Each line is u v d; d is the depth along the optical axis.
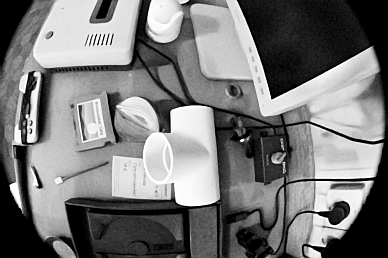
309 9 0.145
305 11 0.152
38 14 1.090
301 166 0.310
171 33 0.313
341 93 0.239
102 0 0.254
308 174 0.287
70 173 0.236
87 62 0.250
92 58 0.242
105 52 0.236
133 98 0.243
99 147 0.262
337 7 0.105
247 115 0.343
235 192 0.304
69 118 0.257
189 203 0.221
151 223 0.218
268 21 0.224
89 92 0.278
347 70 0.116
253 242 0.275
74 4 0.237
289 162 0.348
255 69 0.274
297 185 0.314
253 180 0.320
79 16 0.234
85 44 0.229
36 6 1.093
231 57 0.356
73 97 0.267
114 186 0.253
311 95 0.172
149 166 0.239
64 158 0.238
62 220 0.205
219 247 0.237
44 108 0.244
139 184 0.266
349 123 0.221
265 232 0.298
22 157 0.201
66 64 0.241
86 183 0.240
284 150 0.316
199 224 0.241
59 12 0.224
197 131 0.242
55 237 0.176
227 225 0.284
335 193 0.206
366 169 0.169
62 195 0.220
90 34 0.233
